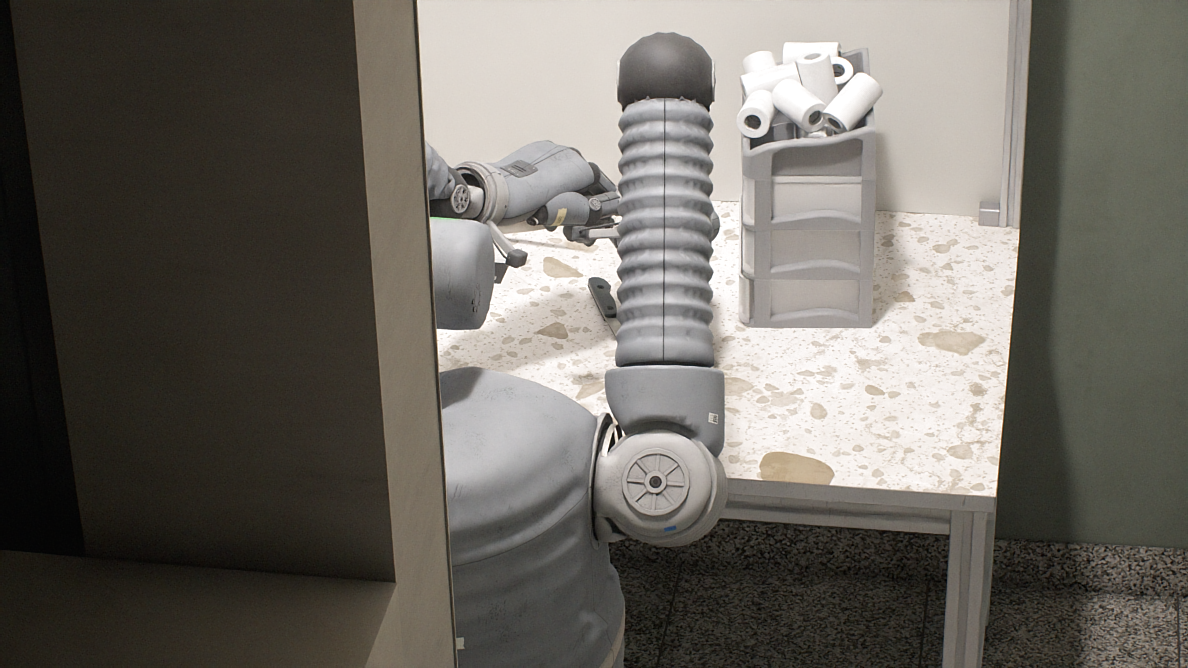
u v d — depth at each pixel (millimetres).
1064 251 4084
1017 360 4189
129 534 1842
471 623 2784
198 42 1647
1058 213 4054
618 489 2861
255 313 1737
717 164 4009
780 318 3706
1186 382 4160
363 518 1803
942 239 3919
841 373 3605
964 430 3476
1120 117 3960
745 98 3714
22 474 1918
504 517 2761
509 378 2890
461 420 2819
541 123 4025
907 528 3400
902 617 4328
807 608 4356
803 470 3406
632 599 4391
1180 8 3861
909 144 3938
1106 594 4363
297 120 1662
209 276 1728
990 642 4262
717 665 4233
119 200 1711
